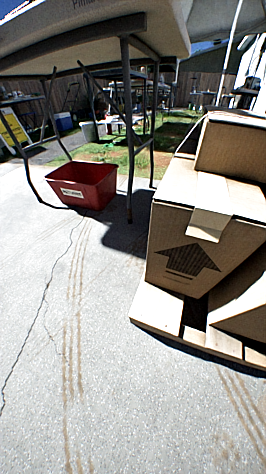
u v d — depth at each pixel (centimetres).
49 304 49.9
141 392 33.7
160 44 37.1
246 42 432.2
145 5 18.6
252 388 32.0
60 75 68.4
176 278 33.2
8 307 49.0
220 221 17.4
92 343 41.7
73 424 29.2
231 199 18.5
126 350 40.4
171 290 39.9
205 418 29.1
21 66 44.9
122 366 37.7
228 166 22.0
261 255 21.0
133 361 38.5
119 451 25.8
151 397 32.9
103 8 19.4
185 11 216.8
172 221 20.6
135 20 21.5
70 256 64.1
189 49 43.8
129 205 67.5
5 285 54.9
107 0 18.4
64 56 43.2
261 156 19.0
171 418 29.7
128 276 56.8
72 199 84.5
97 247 67.2
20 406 30.9
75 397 33.0
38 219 83.2
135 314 36.0
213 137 19.9
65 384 34.9
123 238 70.5
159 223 21.9
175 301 37.8
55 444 26.3
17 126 186.6
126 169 128.3
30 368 37.0
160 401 32.2
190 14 226.0
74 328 44.6
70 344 41.5
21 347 40.6
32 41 27.4
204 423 28.4
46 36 26.3
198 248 22.8
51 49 29.1
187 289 35.4
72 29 25.0
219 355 34.5
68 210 87.9
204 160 22.9
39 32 24.3
